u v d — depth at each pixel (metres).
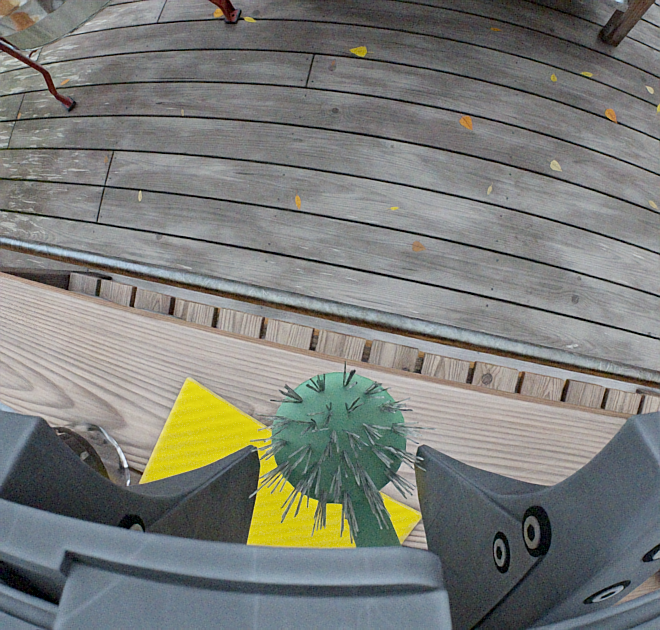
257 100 1.196
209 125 1.219
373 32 1.140
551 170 1.085
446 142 1.125
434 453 0.126
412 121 1.136
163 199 1.245
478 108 1.108
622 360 1.070
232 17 1.187
